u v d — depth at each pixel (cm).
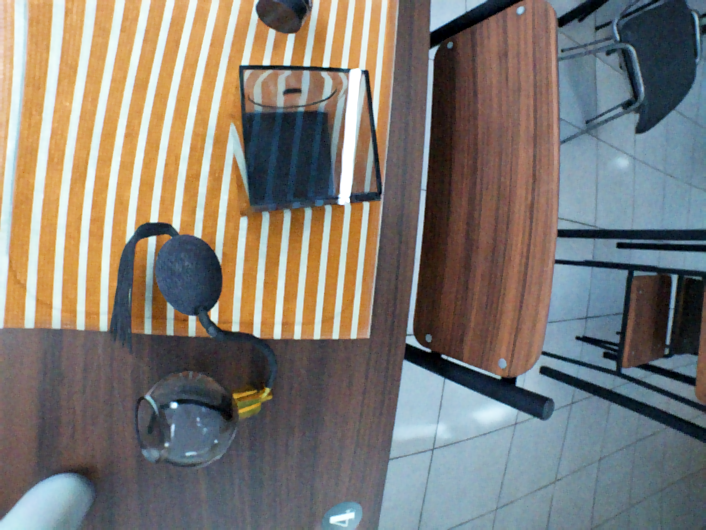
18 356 18.3
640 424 210.8
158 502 21.9
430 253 39.6
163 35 20.7
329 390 27.3
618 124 176.9
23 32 17.6
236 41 22.8
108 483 20.6
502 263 31.2
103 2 19.1
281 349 25.6
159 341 22.0
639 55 97.0
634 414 205.6
